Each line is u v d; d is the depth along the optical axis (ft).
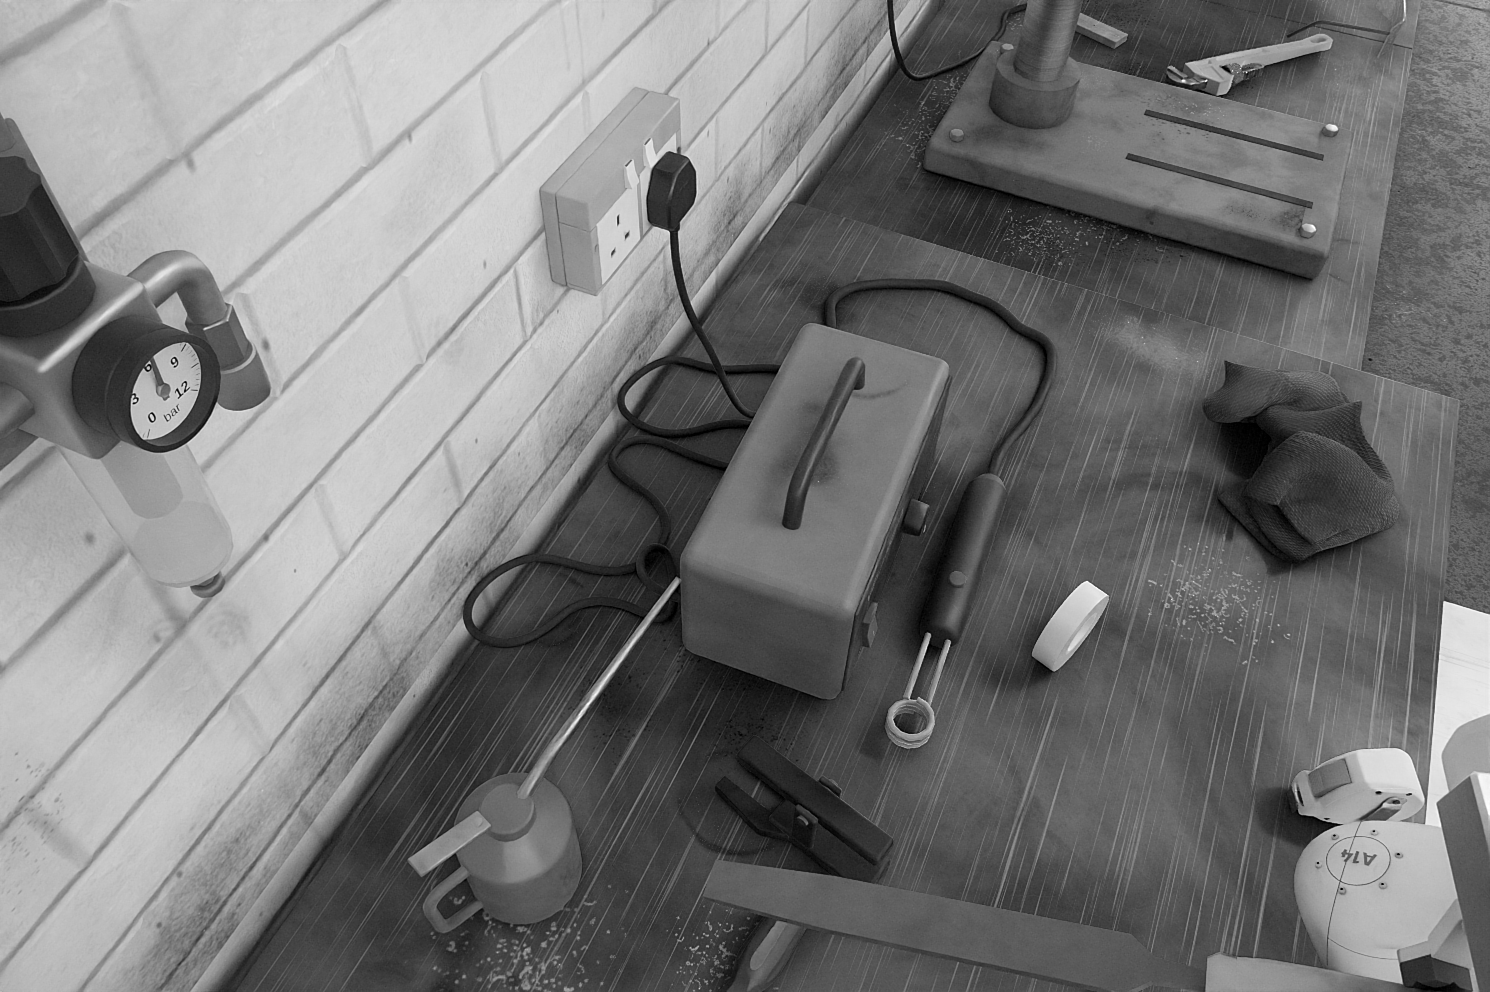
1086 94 4.646
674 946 2.507
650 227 3.007
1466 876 1.182
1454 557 6.860
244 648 2.222
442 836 2.244
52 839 1.912
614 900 2.566
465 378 2.651
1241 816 2.730
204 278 1.563
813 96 4.334
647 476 3.335
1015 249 4.228
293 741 2.499
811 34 4.071
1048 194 4.346
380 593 2.627
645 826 2.675
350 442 2.315
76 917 2.035
